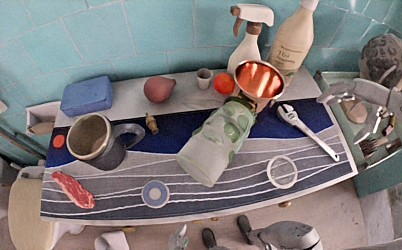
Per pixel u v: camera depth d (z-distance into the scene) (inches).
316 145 15.33
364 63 14.28
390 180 28.07
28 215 23.12
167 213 12.69
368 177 36.41
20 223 21.93
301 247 14.46
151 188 13.14
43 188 13.01
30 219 22.80
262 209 40.87
